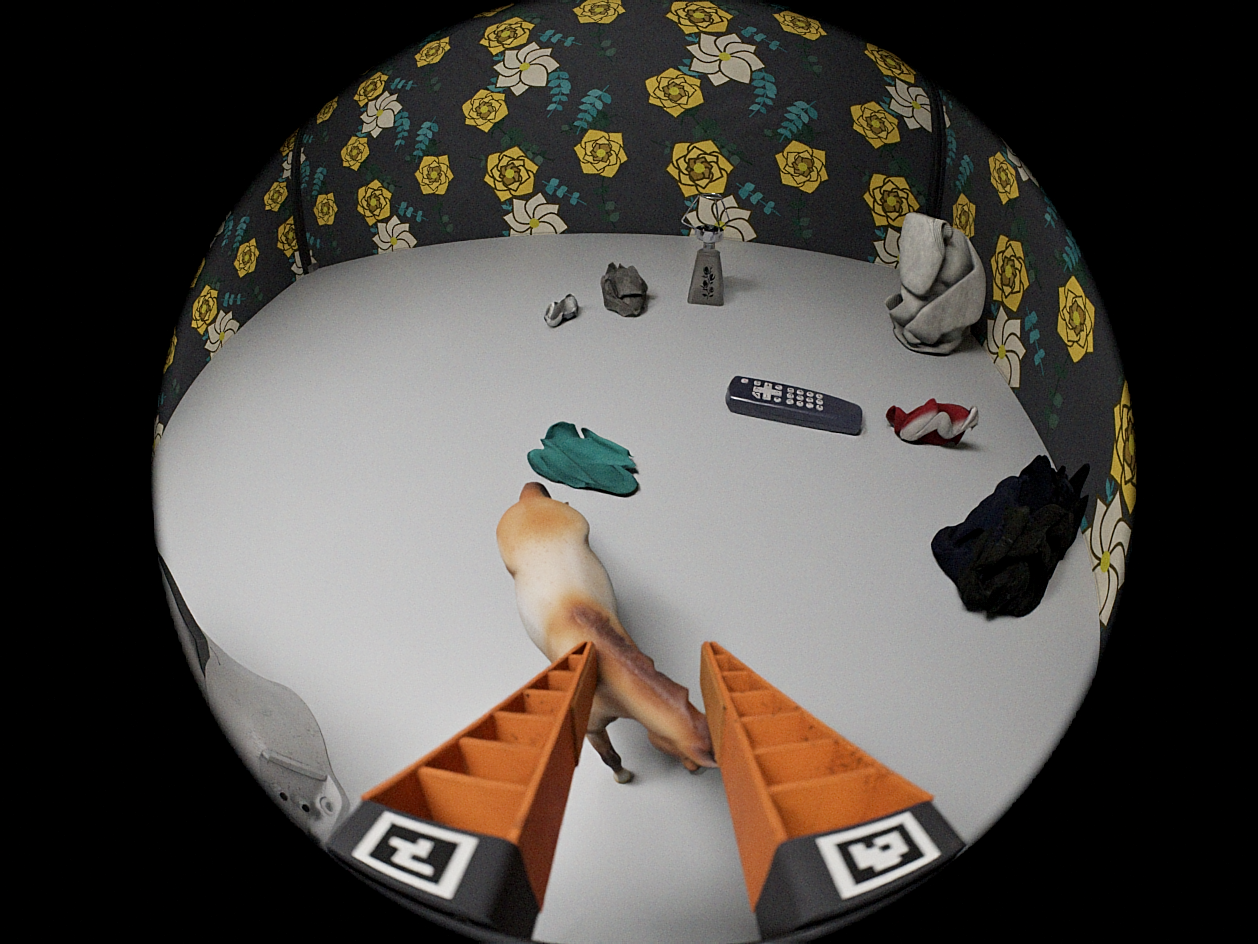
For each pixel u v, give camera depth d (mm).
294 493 419
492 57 646
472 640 316
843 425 466
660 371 557
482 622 327
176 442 516
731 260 853
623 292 648
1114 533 271
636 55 651
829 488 421
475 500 414
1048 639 278
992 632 299
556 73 696
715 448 460
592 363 572
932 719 257
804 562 364
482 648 312
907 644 304
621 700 157
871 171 757
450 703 280
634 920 171
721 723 115
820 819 71
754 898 57
